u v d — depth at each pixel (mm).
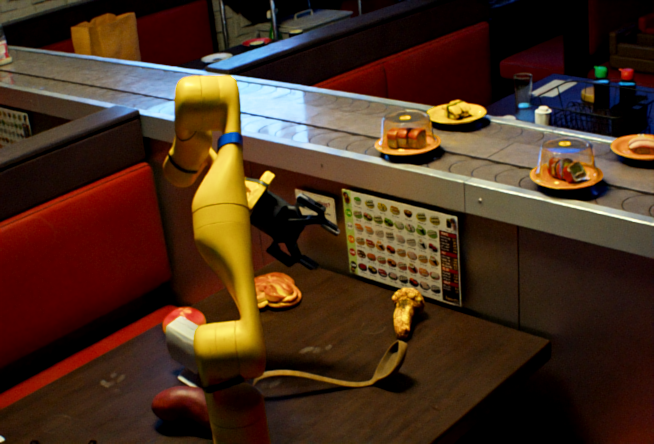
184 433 1816
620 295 1850
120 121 2668
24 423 1886
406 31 3650
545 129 2262
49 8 4663
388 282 2272
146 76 3139
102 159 2652
